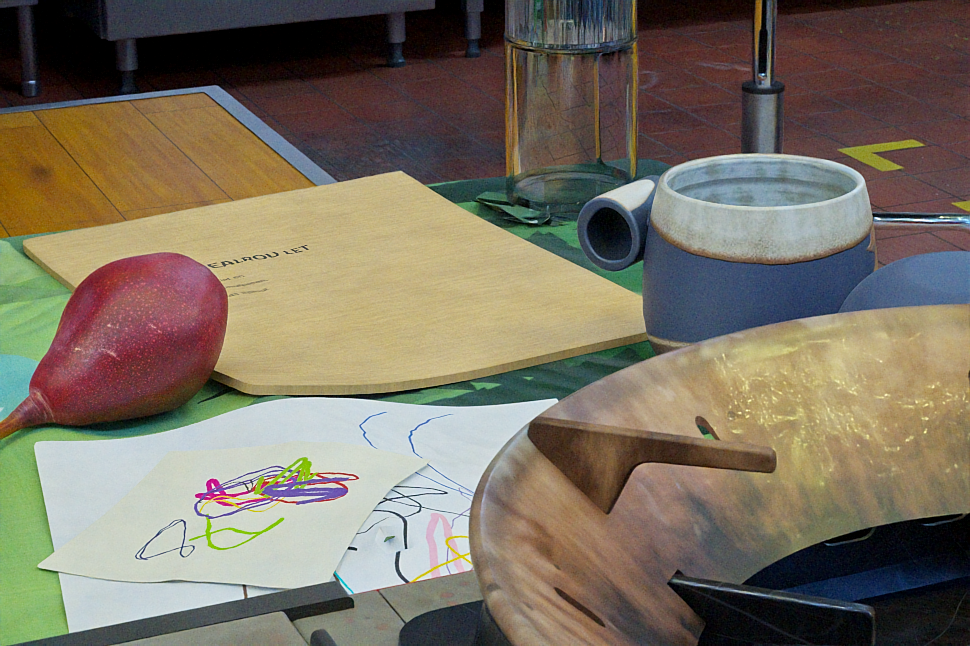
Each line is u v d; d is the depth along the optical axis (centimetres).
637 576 51.3
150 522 82.5
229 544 79.4
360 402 90.7
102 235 114.4
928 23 513.5
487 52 495.2
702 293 89.3
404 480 81.7
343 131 433.9
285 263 110.1
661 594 51.4
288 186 305.0
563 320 101.5
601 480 52.0
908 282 79.6
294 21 463.1
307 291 106.0
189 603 75.9
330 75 477.7
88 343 88.7
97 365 88.5
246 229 115.2
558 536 50.0
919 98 448.9
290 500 81.4
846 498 56.8
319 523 79.0
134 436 90.7
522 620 43.6
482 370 96.0
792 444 57.1
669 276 90.4
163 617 55.8
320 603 56.4
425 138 427.8
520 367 97.0
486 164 409.9
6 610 76.4
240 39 512.5
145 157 320.4
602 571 50.2
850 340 59.3
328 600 56.5
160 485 85.2
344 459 83.1
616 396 55.4
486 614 52.4
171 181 308.5
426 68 482.1
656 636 49.7
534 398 93.7
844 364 58.9
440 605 56.8
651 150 416.6
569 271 108.0
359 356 97.6
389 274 108.1
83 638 54.8
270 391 91.1
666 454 51.1
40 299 107.0
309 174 309.5
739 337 58.4
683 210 89.6
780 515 55.7
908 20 517.0
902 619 57.3
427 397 94.1
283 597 56.7
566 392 94.3
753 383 57.7
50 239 113.8
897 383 58.8
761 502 55.7
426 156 415.8
